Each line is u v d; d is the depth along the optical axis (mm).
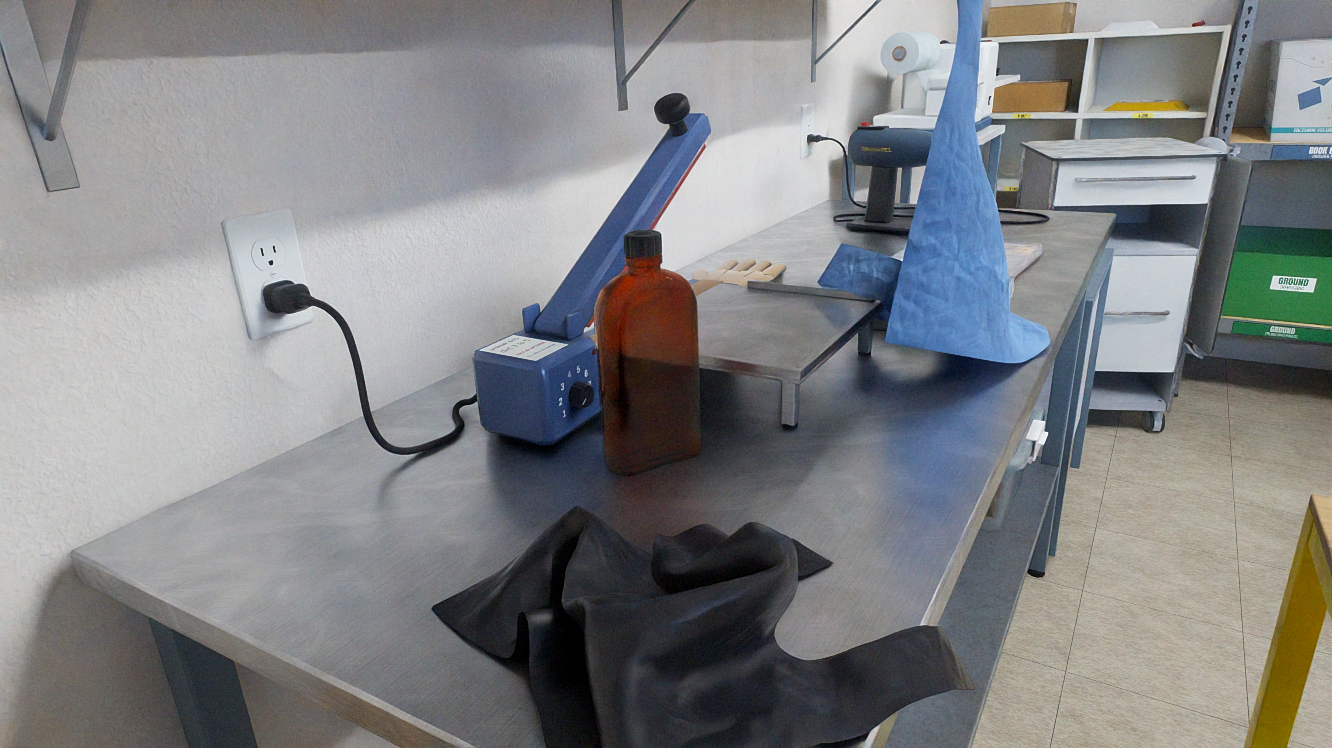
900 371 952
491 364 790
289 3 773
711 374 967
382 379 934
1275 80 2585
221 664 734
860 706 473
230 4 727
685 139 974
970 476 718
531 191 1102
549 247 1152
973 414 836
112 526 709
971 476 718
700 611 455
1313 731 1538
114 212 673
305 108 803
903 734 1176
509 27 1021
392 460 793
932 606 558
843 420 835
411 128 915
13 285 623
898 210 1845
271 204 787
